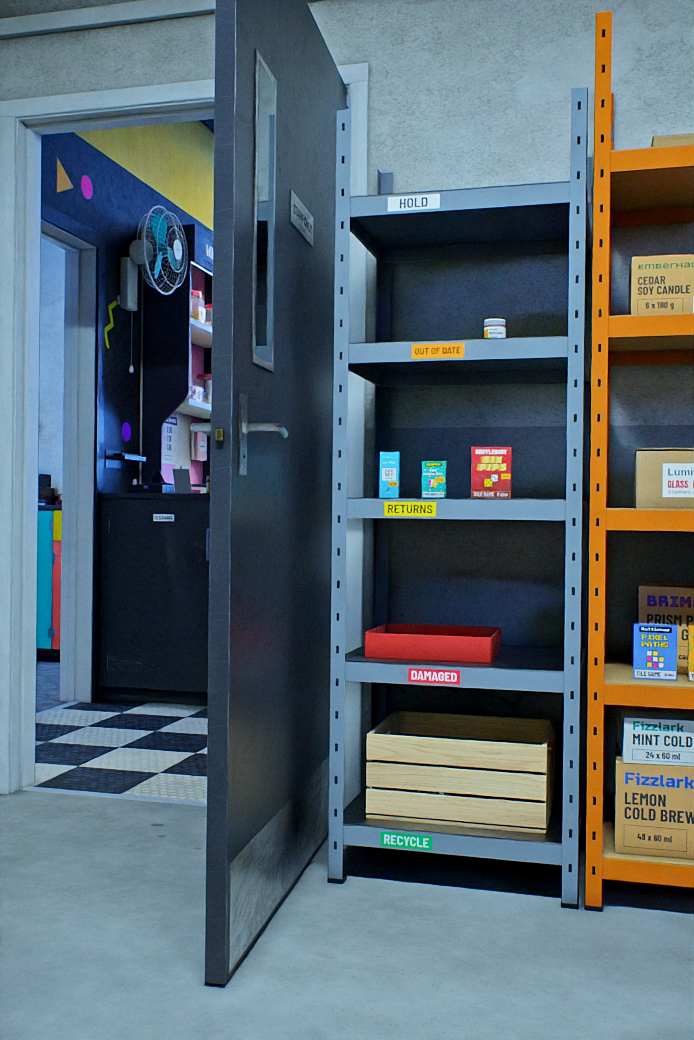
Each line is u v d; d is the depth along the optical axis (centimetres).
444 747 240.7
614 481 269.7
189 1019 175.7
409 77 283.9
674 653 229.1
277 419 218.3
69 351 470.1
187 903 227.9
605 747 268.9
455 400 280.5
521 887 240.1
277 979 191.1
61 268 635.4
